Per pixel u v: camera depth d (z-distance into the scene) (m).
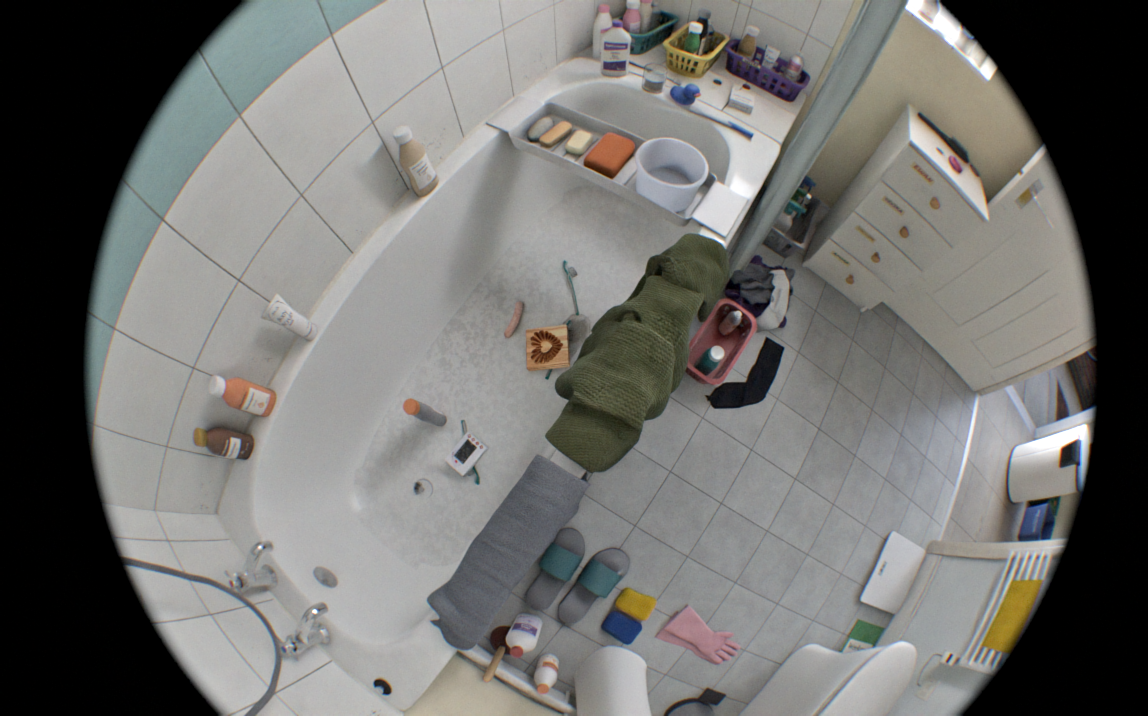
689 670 1.042
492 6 0.589
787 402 1.277
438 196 0.852
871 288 1.209
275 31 0.245
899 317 1.373
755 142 0.890
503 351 1.158
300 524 0.781
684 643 1.070
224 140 0.312
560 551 1.101
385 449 1.074
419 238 0.882
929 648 0.720
